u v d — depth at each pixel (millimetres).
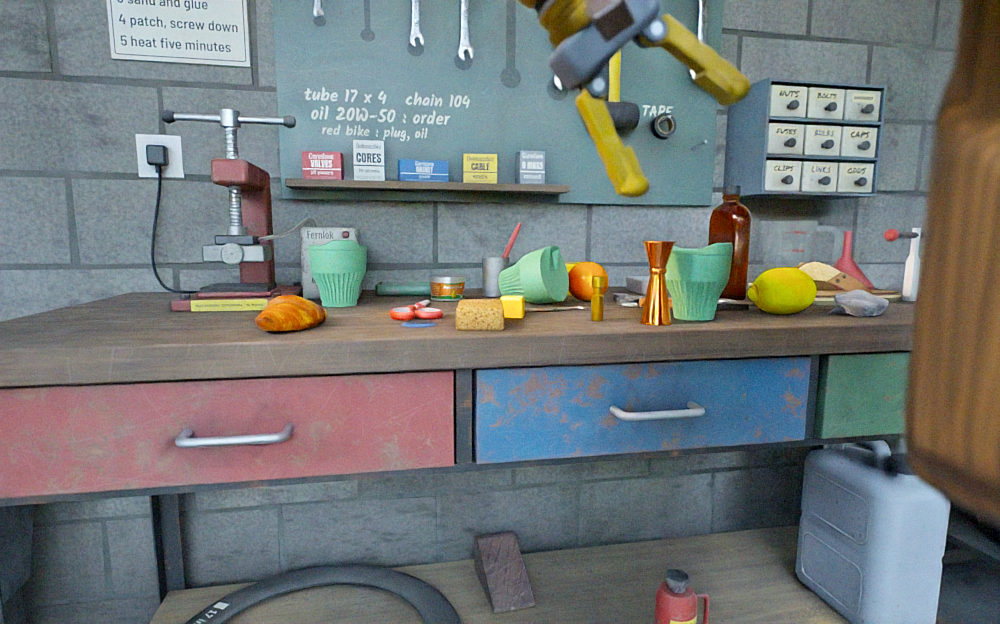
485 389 725
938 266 269
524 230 1340
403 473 732
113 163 1155
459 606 1191
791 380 812
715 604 1202
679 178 1376
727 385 793
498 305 756
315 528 1342
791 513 1602
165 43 1139
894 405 853
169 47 1141
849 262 1304
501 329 733
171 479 666
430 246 1302
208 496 1284
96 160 1148
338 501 1346
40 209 1141
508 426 738
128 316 838
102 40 1121
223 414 667
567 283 1029
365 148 1176
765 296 882
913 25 1460
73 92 1125
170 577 1239
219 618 1126
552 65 476
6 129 1112
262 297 932
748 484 1560
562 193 1295
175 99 1160
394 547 1387
